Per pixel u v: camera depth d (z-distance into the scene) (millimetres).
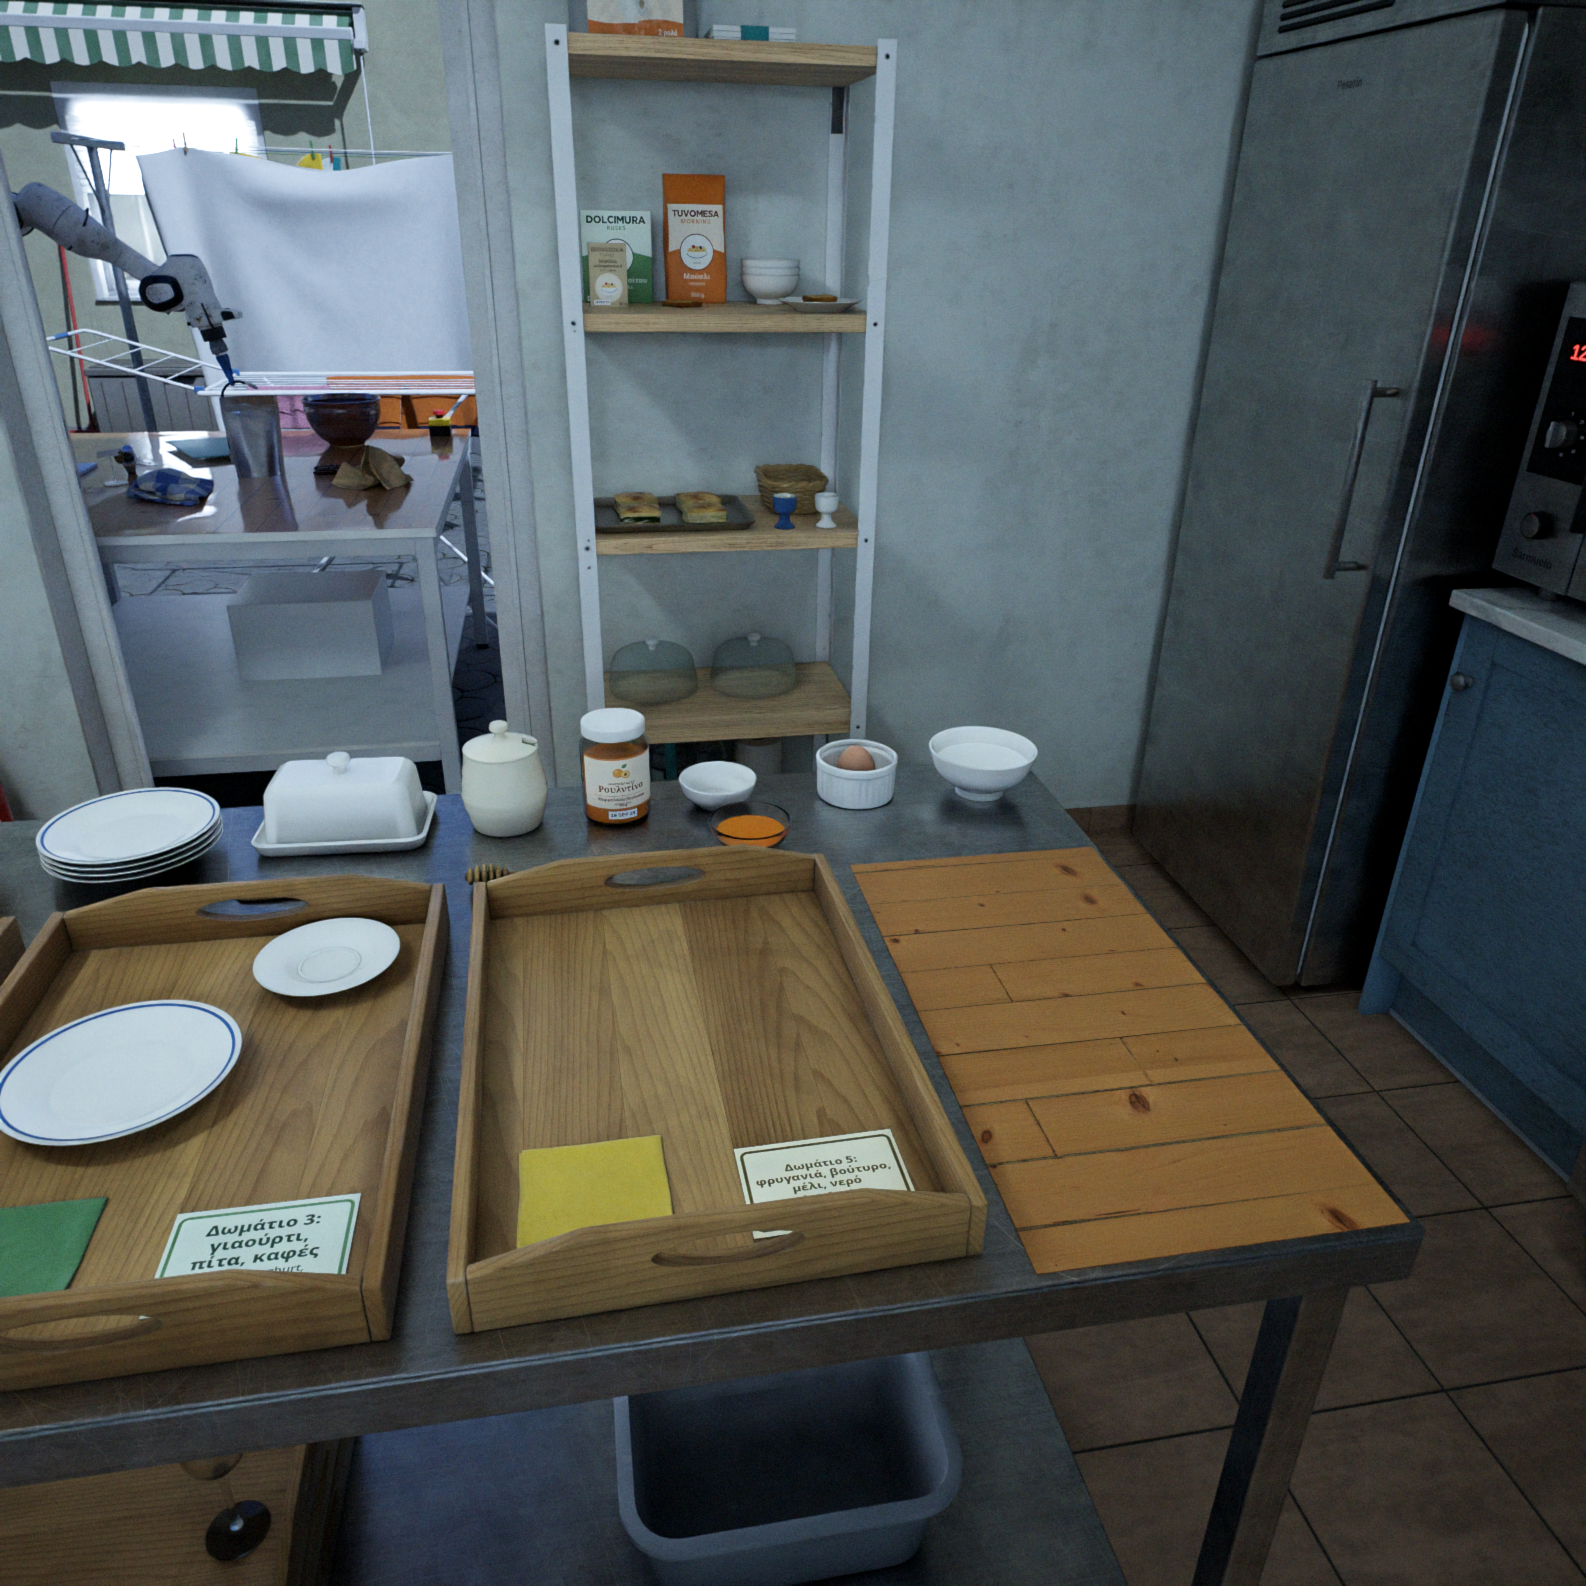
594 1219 750
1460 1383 1697
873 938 1066
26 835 1212
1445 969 2241
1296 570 2324
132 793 1217
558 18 2211
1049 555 2853
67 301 7821
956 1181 750
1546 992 2005
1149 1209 778
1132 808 3205
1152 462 2799
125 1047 886
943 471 2717
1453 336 1959
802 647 2840
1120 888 1152
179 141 7596
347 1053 895
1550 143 1839
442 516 3031
